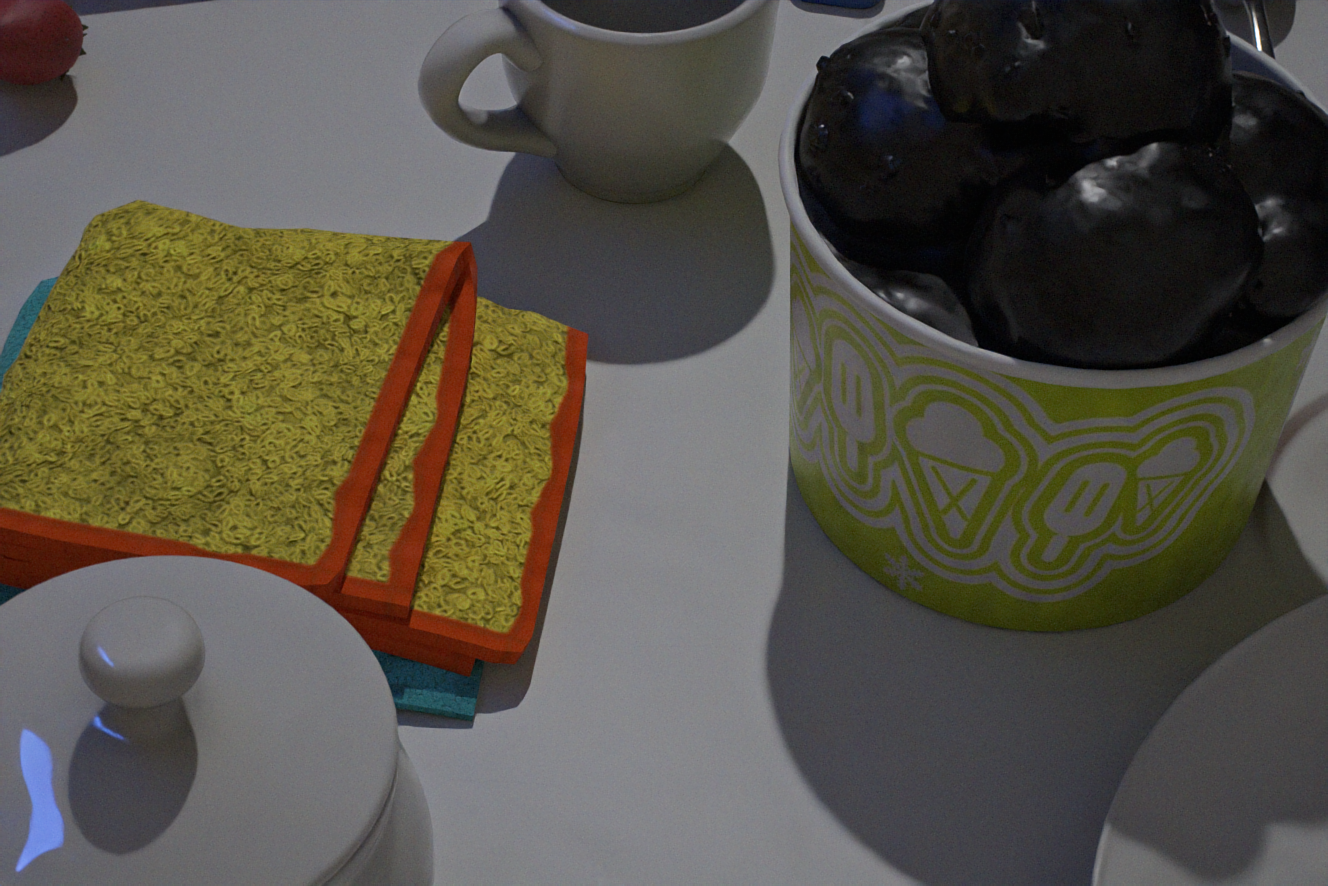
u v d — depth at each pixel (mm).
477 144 656
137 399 601
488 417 617
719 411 639
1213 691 569
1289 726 572
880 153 559
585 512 617
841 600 605
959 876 560
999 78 538
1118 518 574
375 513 589
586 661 591
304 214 674
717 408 639
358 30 719
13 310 649
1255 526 623
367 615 577
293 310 619
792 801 570
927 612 603
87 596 502
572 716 581
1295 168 556
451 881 554
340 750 484
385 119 697
